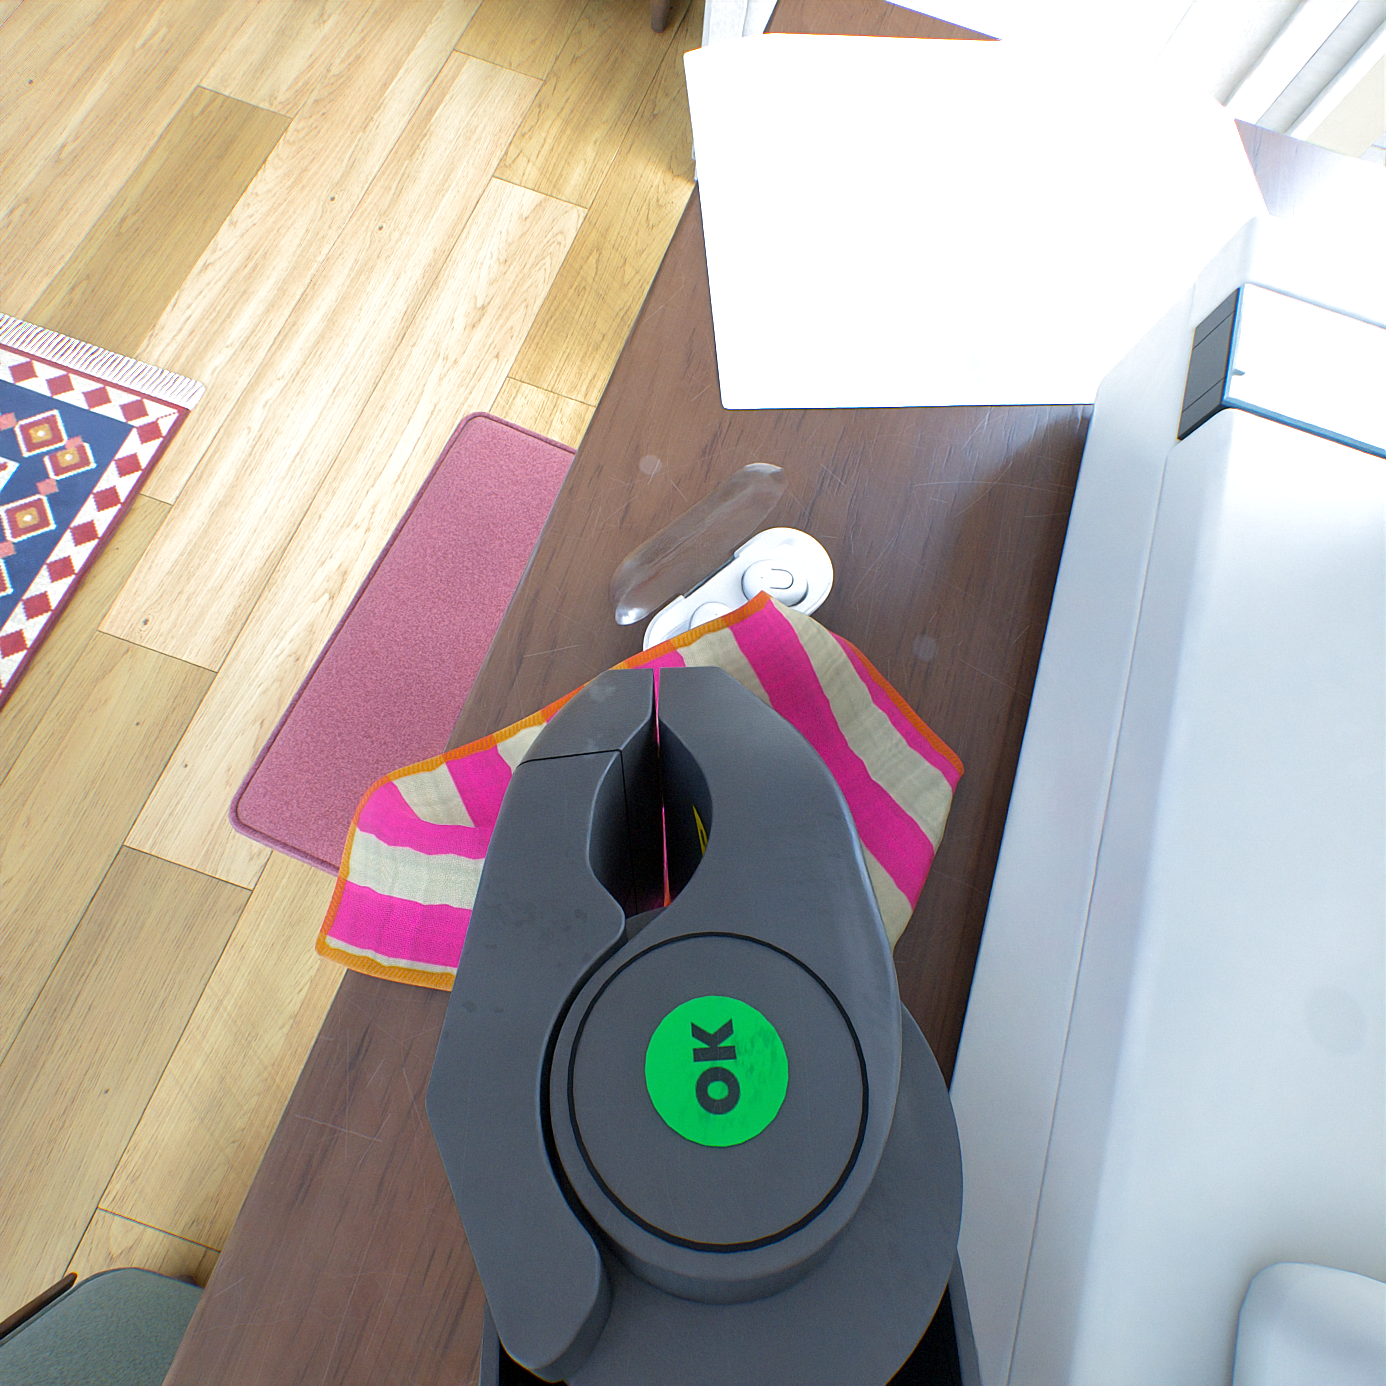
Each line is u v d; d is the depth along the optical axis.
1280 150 0.344
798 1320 0.077
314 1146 0.207
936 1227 0.083
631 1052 0.087
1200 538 0.187
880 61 0.338
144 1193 0.834
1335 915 0.161
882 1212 0.084
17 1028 0.867
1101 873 0.179
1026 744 0.240
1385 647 0.180
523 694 0.246
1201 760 0.168
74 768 0.949
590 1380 0.074
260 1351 0.194
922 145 0.326
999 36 0.969
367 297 1.173
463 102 1.296
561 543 0.262
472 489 0.585
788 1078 0.084
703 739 0.136
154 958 0.898
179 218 1.184
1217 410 0.201
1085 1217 0.147
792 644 0.226
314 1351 0.195
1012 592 0.271
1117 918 0.168
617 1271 0.081
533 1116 0.082
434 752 0.530
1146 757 0.178
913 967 0.233
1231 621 0.178
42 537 1.018
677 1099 0.083
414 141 1.264
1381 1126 0.150
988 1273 0.169
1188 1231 0.142
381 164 1.245
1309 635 0.179
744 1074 0.085
